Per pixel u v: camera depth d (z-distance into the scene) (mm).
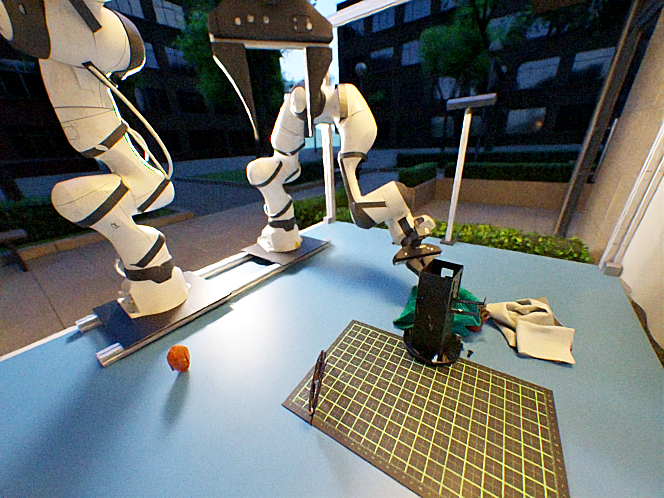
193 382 561
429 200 5442
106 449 444
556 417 455
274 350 635
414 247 749
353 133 724
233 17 289
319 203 2696
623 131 1738
